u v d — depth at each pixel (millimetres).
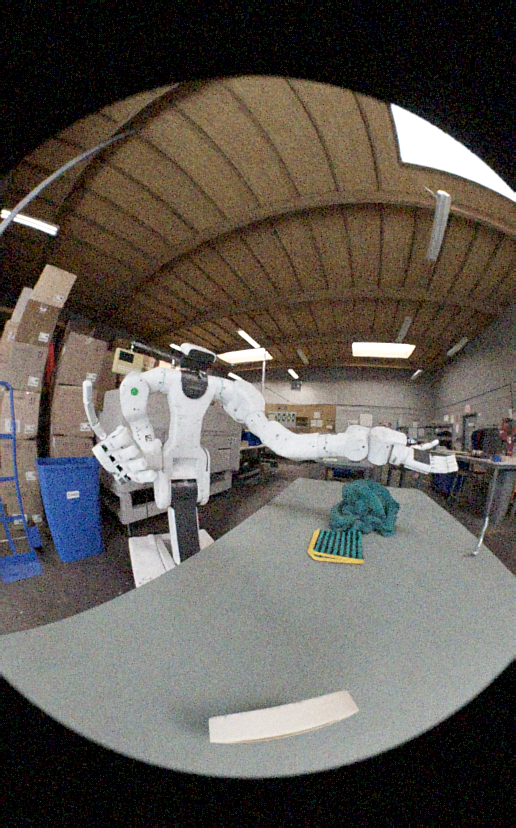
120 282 3324
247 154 819
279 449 642
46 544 852
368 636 137
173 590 242
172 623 172
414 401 7231
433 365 5950
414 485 3547
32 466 1032
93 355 1383
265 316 5407
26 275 1715
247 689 81
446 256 1459
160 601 209
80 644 75
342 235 2102
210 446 2325
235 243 2659
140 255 2686
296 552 395
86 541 983
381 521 449
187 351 674
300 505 708
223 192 1504
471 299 1943
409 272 2354
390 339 4984
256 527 520
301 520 574
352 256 2536
